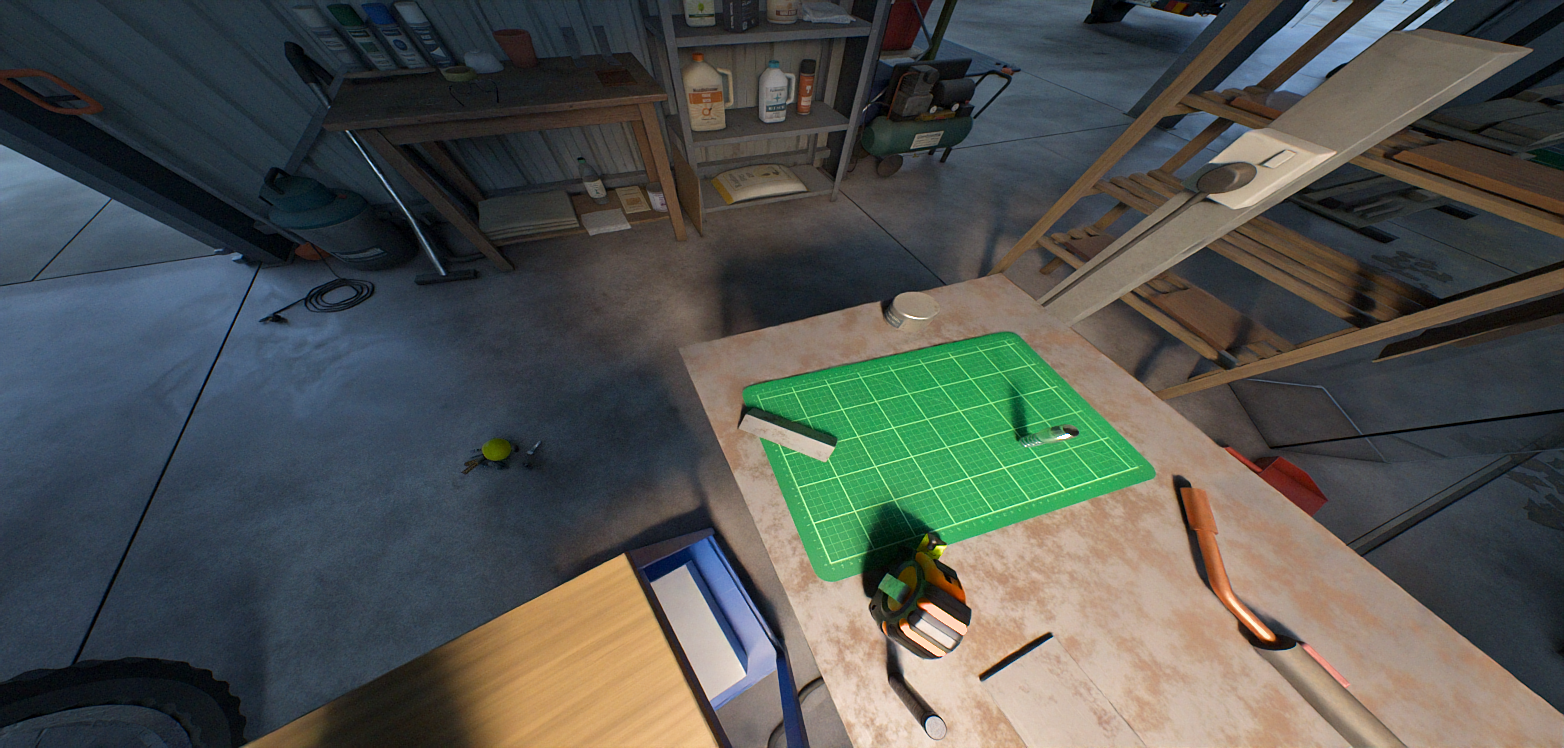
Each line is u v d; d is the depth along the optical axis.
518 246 1.904
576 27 1.465
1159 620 0.369
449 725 0.298
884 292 1.775
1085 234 1.554
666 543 0.541
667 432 1.313
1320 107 0.373
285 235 1.823
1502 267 2.037
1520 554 1.149
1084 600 0.377
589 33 1.499
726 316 1.653
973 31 4.701
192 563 1.037
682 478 1.217
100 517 1.100
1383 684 0.344
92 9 1.096
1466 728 0.327
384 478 1.190
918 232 2.075
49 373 1.385
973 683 0.336
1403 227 2.250
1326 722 0.327
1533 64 3.044
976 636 0.357
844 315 0.606
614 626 0.339
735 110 1.853
